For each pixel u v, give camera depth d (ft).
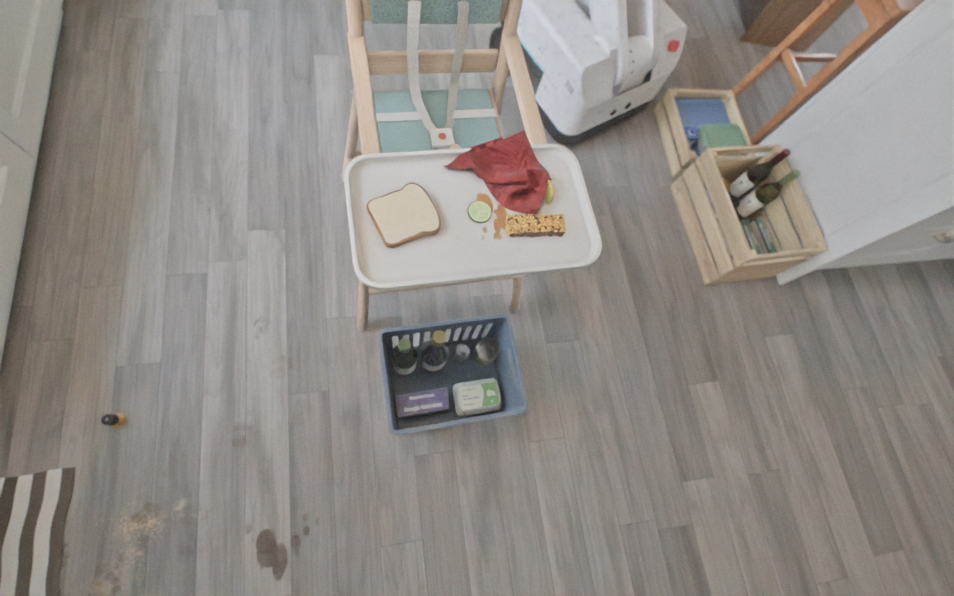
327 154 5.453
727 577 4.549
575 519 4.520
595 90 5.099
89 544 3.891
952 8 3.832
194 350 4.519
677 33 5.268
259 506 4.164
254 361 4.567
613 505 4.616
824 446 5.156
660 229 5.795
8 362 4.249
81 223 4.765
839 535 4.850
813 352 5.533
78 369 4.315
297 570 4.046
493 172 2.778
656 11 4.935
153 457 4.169
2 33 4.439
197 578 3.922
